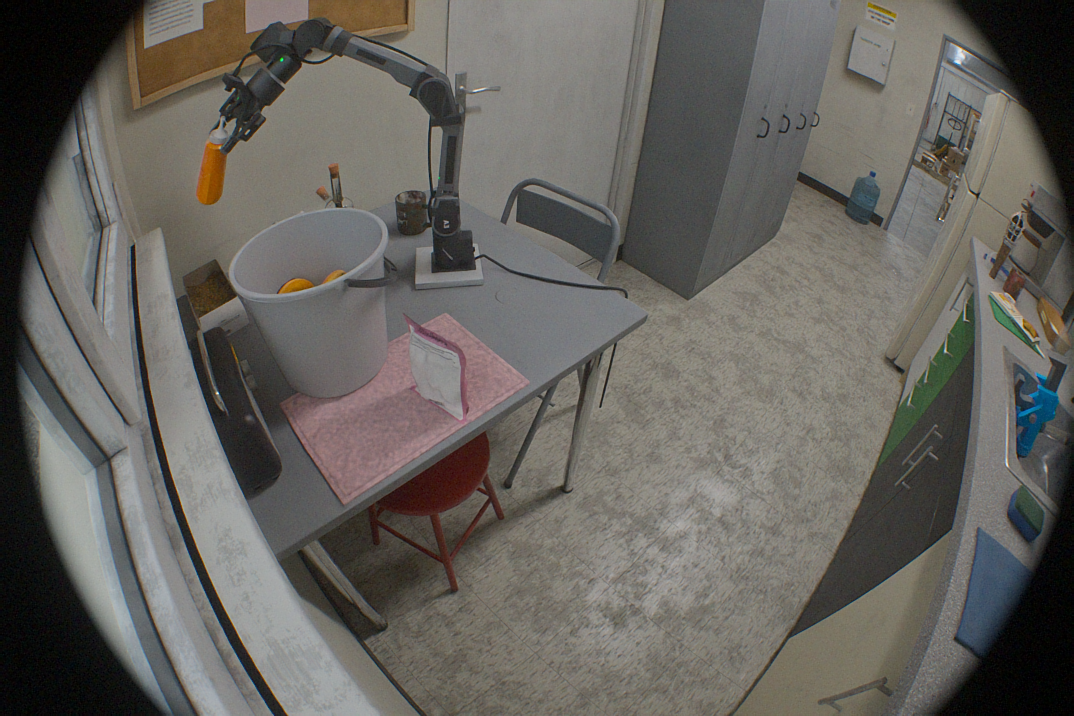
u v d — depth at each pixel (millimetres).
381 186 1305
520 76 1481
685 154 1965
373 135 1183
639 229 2363
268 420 736
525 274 1092
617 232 1281
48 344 215
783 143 2194
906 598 568
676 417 1793
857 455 1692
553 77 1583
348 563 1251
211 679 204
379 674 870
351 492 659
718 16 1494
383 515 1391
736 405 1859
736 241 2401
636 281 2424
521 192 1442
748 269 2642
